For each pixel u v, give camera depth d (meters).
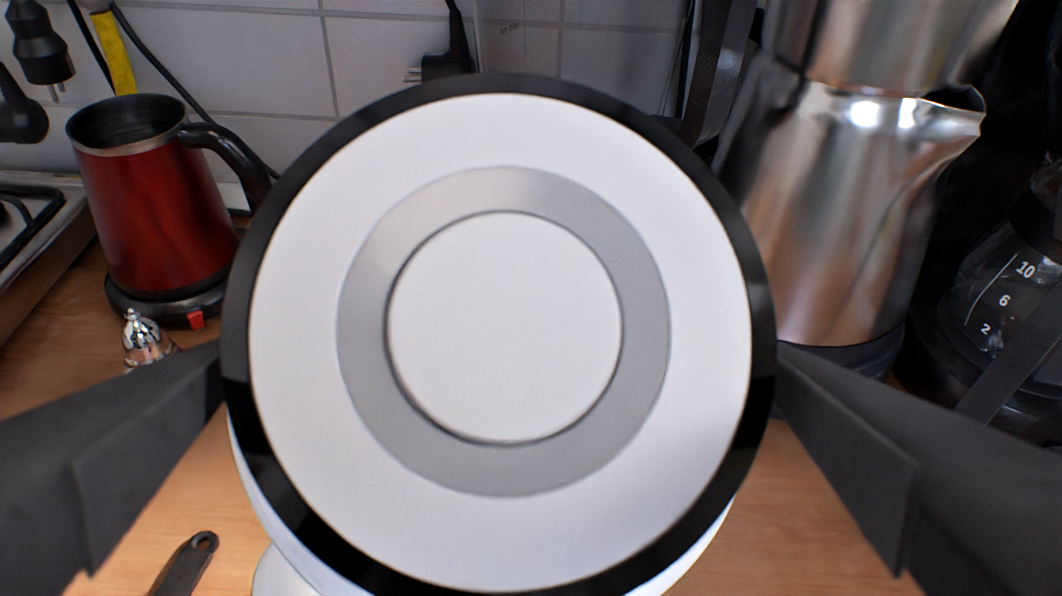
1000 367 0.420
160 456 0.108
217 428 0.530
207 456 0.511
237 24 0.621
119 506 0.097
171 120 0.584
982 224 0.596
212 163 0.715
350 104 0.663
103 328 0.604
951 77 0.396
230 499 0.486
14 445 0.089
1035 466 0.088
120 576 0.443
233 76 0.653
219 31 0.626
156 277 0.575
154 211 0.545
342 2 0.602
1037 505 0.078
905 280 0.486
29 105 0.613
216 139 0.537
